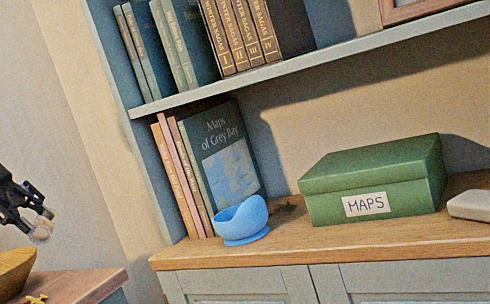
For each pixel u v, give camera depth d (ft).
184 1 3.531
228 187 3.861
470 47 3.164
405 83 3.437
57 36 5.142
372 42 2.640
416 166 2.845
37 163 4.954
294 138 4.007
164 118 3.616
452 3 2.612
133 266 5.655
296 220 3.530
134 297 5.670
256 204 3.396
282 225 3.520
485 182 3.110
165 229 3.842
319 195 3.201
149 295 5.670
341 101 3.711
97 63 4.971
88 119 5.287
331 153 3.685
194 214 3.754
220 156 3.842
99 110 5.161
